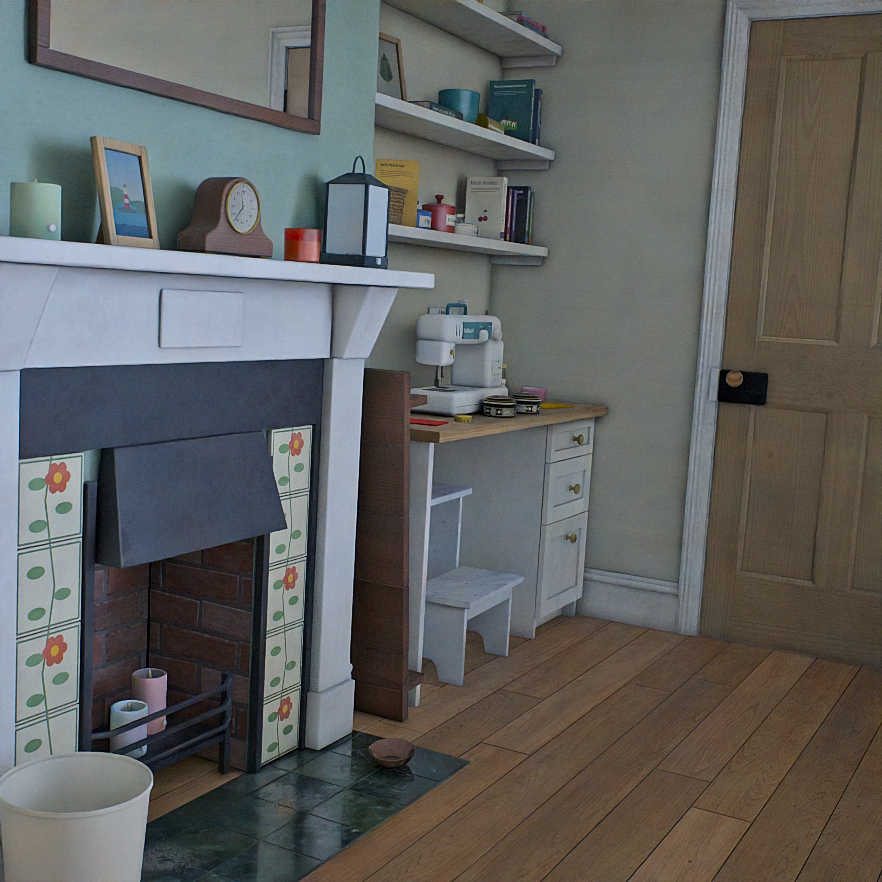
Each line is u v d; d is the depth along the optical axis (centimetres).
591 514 413.0
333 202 258.4
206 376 234.9
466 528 391.1
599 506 411.3
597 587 412.1
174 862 221.8
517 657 362.5
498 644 363.1
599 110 399.9
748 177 377.8
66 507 207.1
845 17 360.1
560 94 406.2
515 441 379.9
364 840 236.3
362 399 290.8
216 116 232.7
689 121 385.5
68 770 199.7
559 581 394.4
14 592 194.4
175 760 247.7
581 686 338.6
